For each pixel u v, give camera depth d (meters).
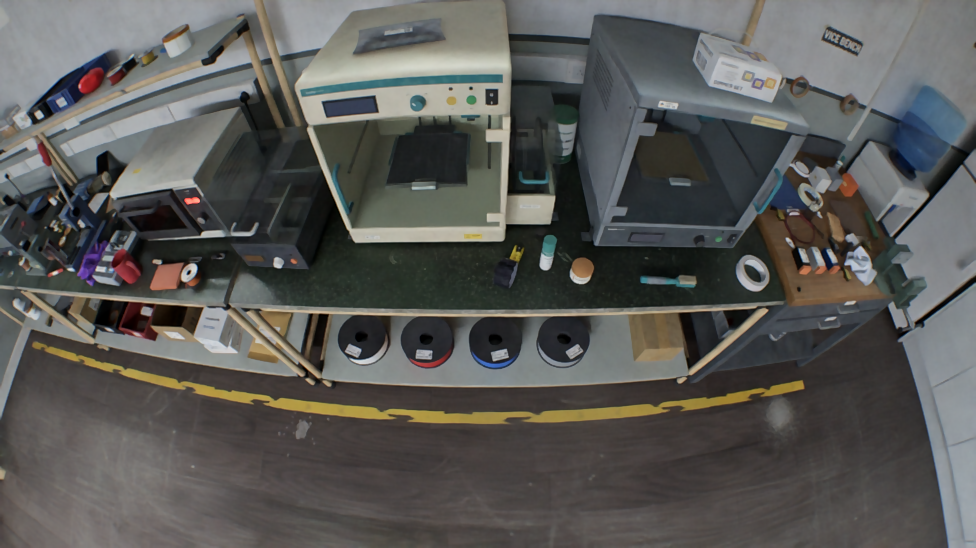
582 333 1.481
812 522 1.126
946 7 0.571
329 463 1.384
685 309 0.935
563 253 1.008
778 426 1.420
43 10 0.587
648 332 1.410
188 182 0.822
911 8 0.650
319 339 1.695
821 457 1.298
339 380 1.462
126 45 0.862
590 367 1.471
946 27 0.632
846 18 0.799
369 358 1.437
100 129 1.097
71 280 0.942
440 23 0.710
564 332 1.493
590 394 1.567
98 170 1.229
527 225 1.058
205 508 1.195
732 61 0.608
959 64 0.721
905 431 1.267
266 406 1.500
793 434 1.387
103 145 1.216
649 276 0.945
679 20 0.977
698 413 1.494
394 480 1.363
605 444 1.445
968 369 0.990
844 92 1.055
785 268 0.959
